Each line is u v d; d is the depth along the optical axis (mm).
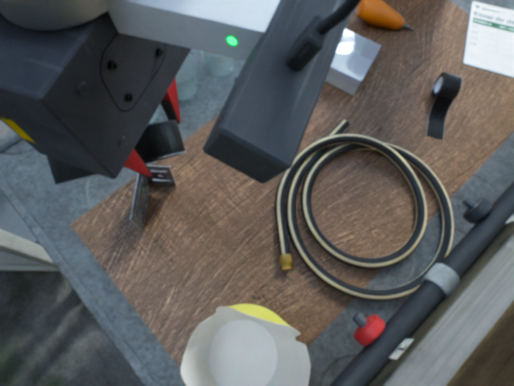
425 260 536
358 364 242
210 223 540
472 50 670
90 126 194
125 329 487
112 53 192
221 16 155
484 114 626
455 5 707
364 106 621
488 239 273
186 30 166
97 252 519
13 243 775
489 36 683
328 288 516
